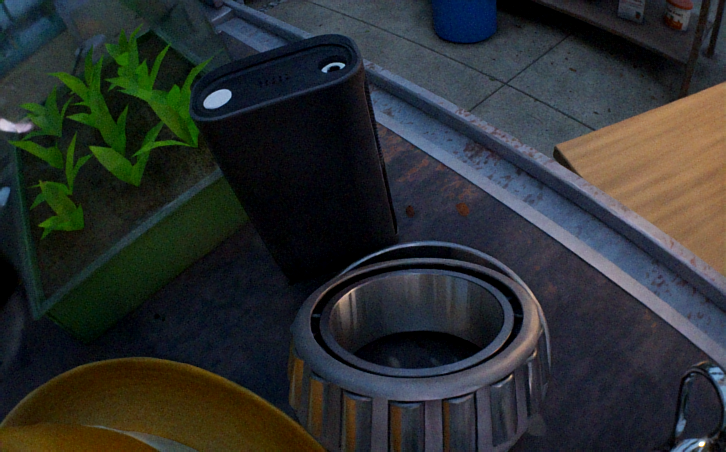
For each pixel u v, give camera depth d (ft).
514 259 0.850
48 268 0.889
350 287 0.701
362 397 0.472
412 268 0.764
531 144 4.527
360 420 0.475
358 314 0.713
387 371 0.500
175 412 0.768
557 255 0.834
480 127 1.060
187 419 0.755
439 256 0.812
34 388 0.853
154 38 1.528
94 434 0.521
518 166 1.018
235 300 0.920
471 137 1.103
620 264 0.813
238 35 1.687
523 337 0.515
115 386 0.808
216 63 1.580
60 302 0.804
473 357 0.505
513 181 1.004
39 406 0.775
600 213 0.871
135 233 0.849
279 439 0.692
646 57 5.112
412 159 1.073
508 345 0.546
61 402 0.793
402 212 0.980
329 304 0.657
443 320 0.739
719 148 1.198
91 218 0.961
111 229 0.922
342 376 0.491
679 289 0.742
